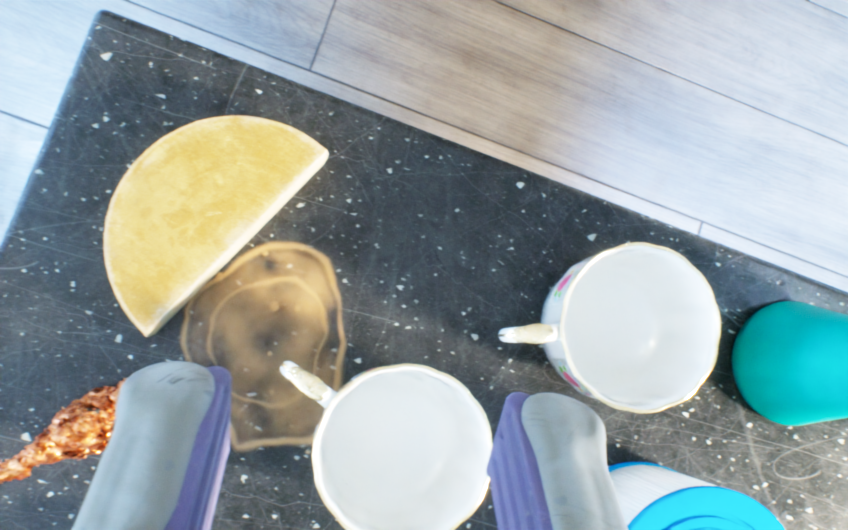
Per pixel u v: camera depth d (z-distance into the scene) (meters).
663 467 0.499
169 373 0.105
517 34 1.478
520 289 0.496
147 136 0.463
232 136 0.445
